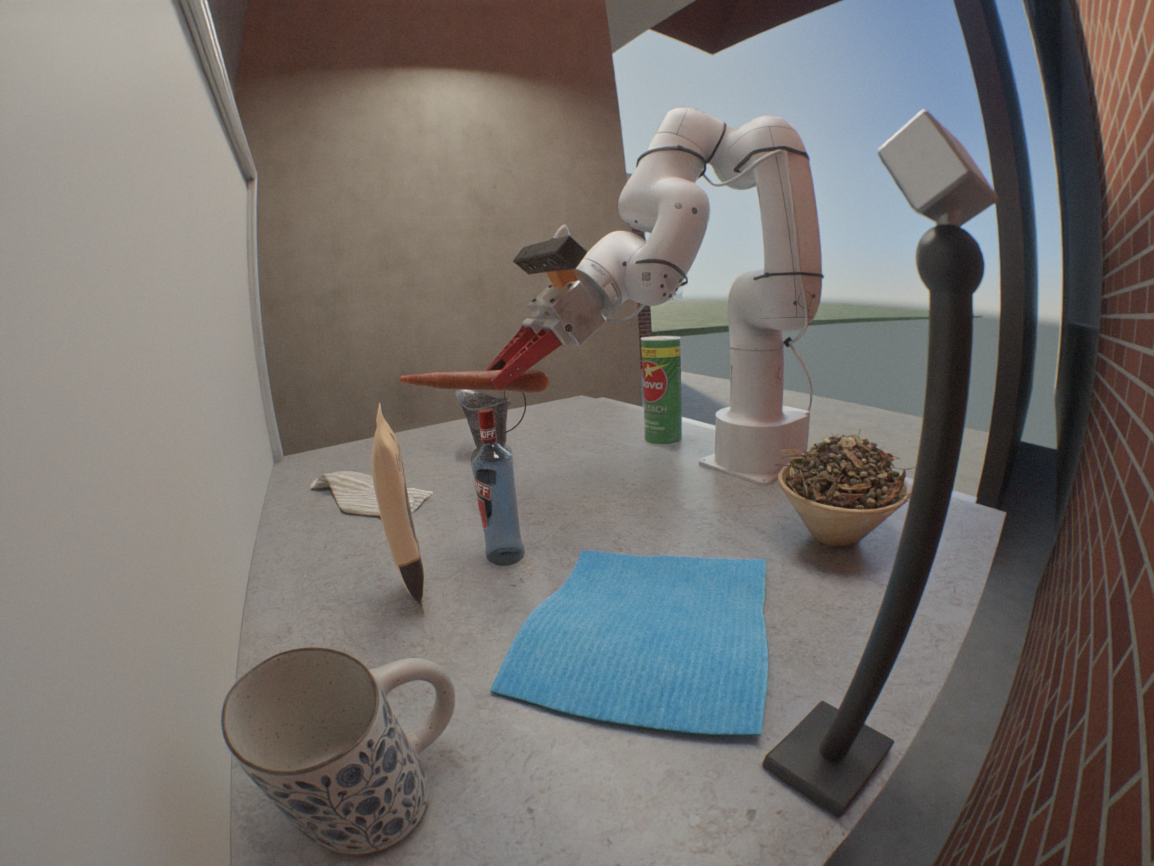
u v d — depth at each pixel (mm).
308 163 995
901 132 95
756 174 434
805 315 459
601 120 1417
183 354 311
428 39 1051
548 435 867
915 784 557
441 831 156
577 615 326
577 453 754
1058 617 518
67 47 78
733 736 209
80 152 112
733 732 204
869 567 345
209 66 284
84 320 137
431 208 1212
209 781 134
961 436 115
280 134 925
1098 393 663
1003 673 724
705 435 793
